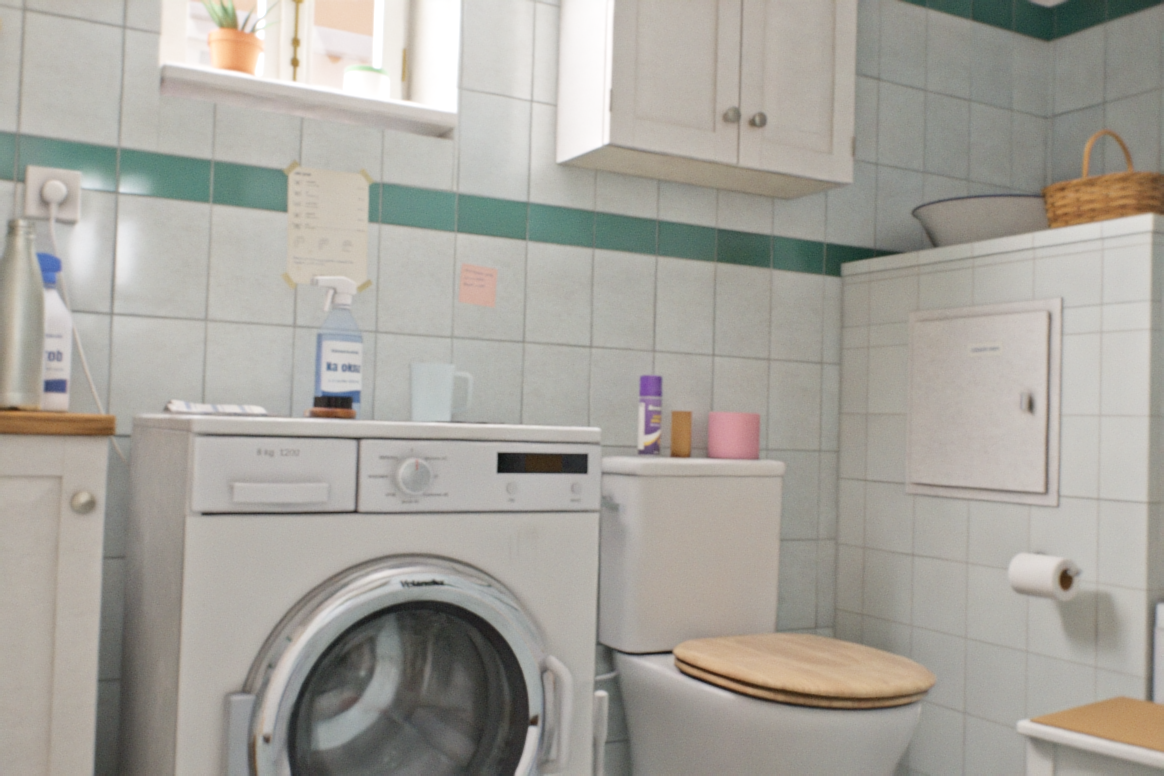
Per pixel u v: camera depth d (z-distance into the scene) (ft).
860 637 8.492
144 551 5.667
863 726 6.075
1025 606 7.216
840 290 8.834
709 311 8.244
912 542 8.077
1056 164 9.878
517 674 5.323
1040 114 9.943
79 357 6.240
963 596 7.655
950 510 7.785
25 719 5.000
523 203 7.541
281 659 4.772
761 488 7.792
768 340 8.494
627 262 7.919
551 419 7.619
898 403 8.253
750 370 8.412
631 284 7.932
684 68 7.333
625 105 7.113
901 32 9.173
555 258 7.649
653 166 7.636
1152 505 6.536
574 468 5.586
